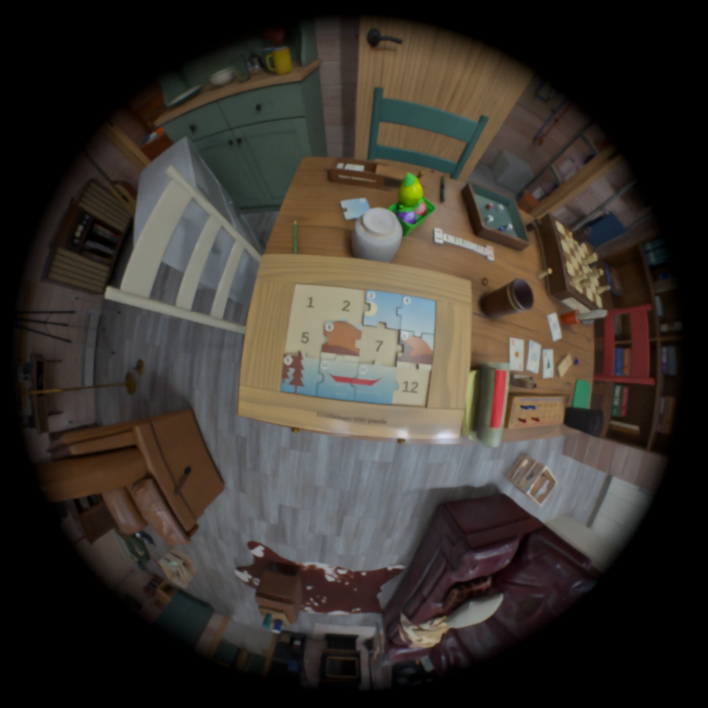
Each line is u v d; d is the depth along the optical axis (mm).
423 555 843
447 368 264
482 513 794
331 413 260
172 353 1051
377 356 272
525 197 911
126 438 483
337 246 322
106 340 1056
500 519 700
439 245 323
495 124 371
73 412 735
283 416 260
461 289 270
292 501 1007
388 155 363
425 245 323
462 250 323
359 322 274
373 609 923
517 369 309
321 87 391
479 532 641
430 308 268
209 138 434
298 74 232
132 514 486
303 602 929
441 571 623
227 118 361
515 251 325
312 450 1026
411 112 227
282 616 547
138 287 213
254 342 265
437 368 264
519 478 890
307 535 991
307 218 325
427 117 230
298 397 261
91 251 737
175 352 1052
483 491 1006
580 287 254
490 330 315
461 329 267
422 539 987
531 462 890
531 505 987
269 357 264
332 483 1015
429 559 770
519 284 241
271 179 781
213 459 1017
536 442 1021
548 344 314
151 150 755
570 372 311
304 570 963
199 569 937
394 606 791
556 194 594
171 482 601
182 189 221
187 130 351
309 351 272
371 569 970
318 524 997
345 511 1004
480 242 325
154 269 236
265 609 544
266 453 1023
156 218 199
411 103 205
